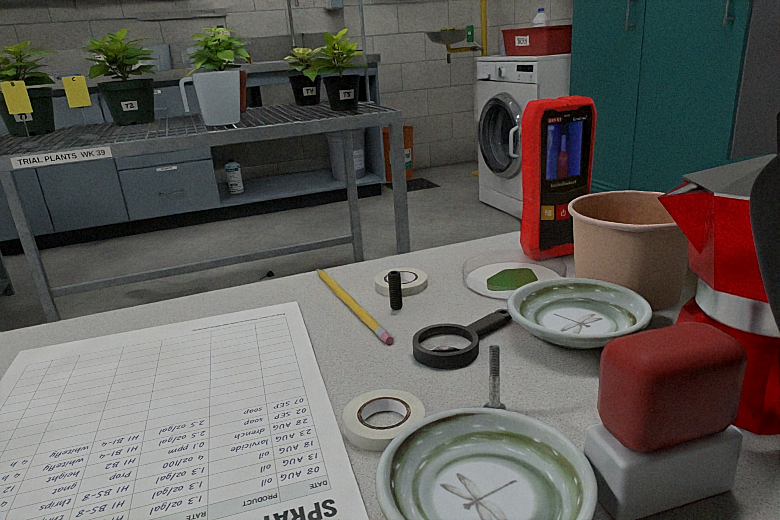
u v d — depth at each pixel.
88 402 0.366
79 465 0.309
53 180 3.094
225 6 3.712
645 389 0.223
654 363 0.224
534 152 0.499
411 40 4.201
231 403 0.353
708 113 2.011
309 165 4.243
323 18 3.942
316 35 3.938
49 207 3.130
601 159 2.580
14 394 0.382
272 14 3.823
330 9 3.896
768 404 0.290
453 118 4.517
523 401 0.337
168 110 3.177
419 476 0.270
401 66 4.239
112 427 0.339
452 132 4.554
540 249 0.533
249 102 3.954
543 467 0.269
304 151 4.196
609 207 0.486
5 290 2.611
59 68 3.488
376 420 0.330
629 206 0.484
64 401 0.369
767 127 1.996
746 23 1.821
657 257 0.410
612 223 0.406
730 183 0.276
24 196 3.071
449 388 0.354
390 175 4.196
